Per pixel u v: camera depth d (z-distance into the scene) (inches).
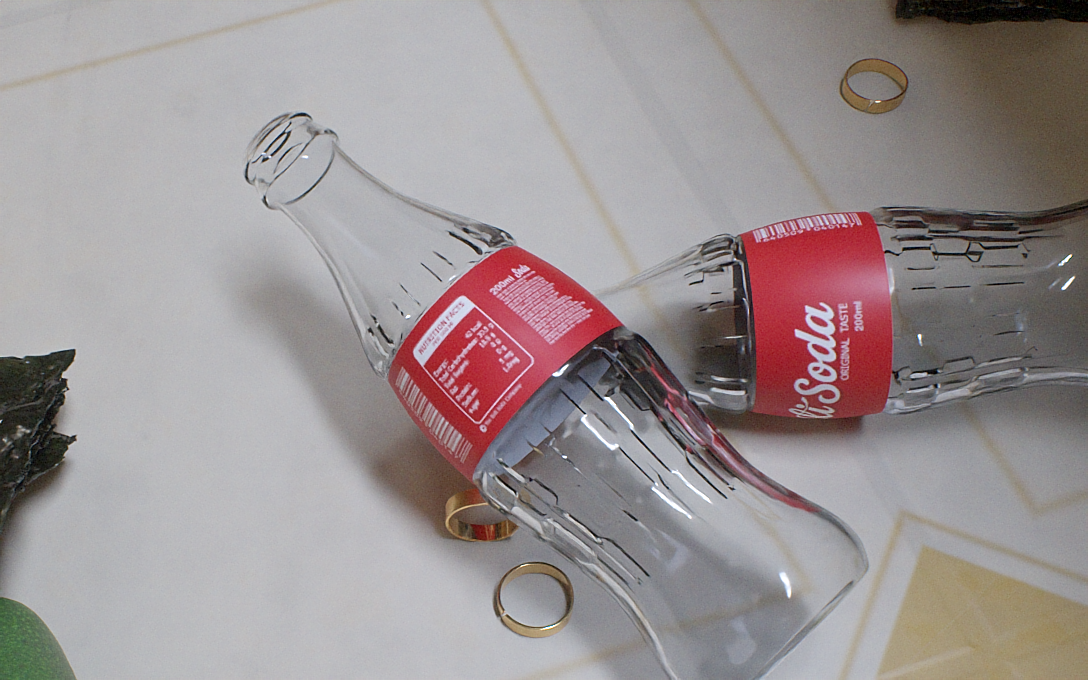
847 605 14.56
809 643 14.37
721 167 17.71
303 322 16.73
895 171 17.55
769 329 14.45
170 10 19.63
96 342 16.72
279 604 14.84
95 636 14.75
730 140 17.94
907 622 14.44
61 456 15.24
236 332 16.70
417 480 15.57
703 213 17.34
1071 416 15.61
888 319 14.23
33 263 17.39
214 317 16.83
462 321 13.43
